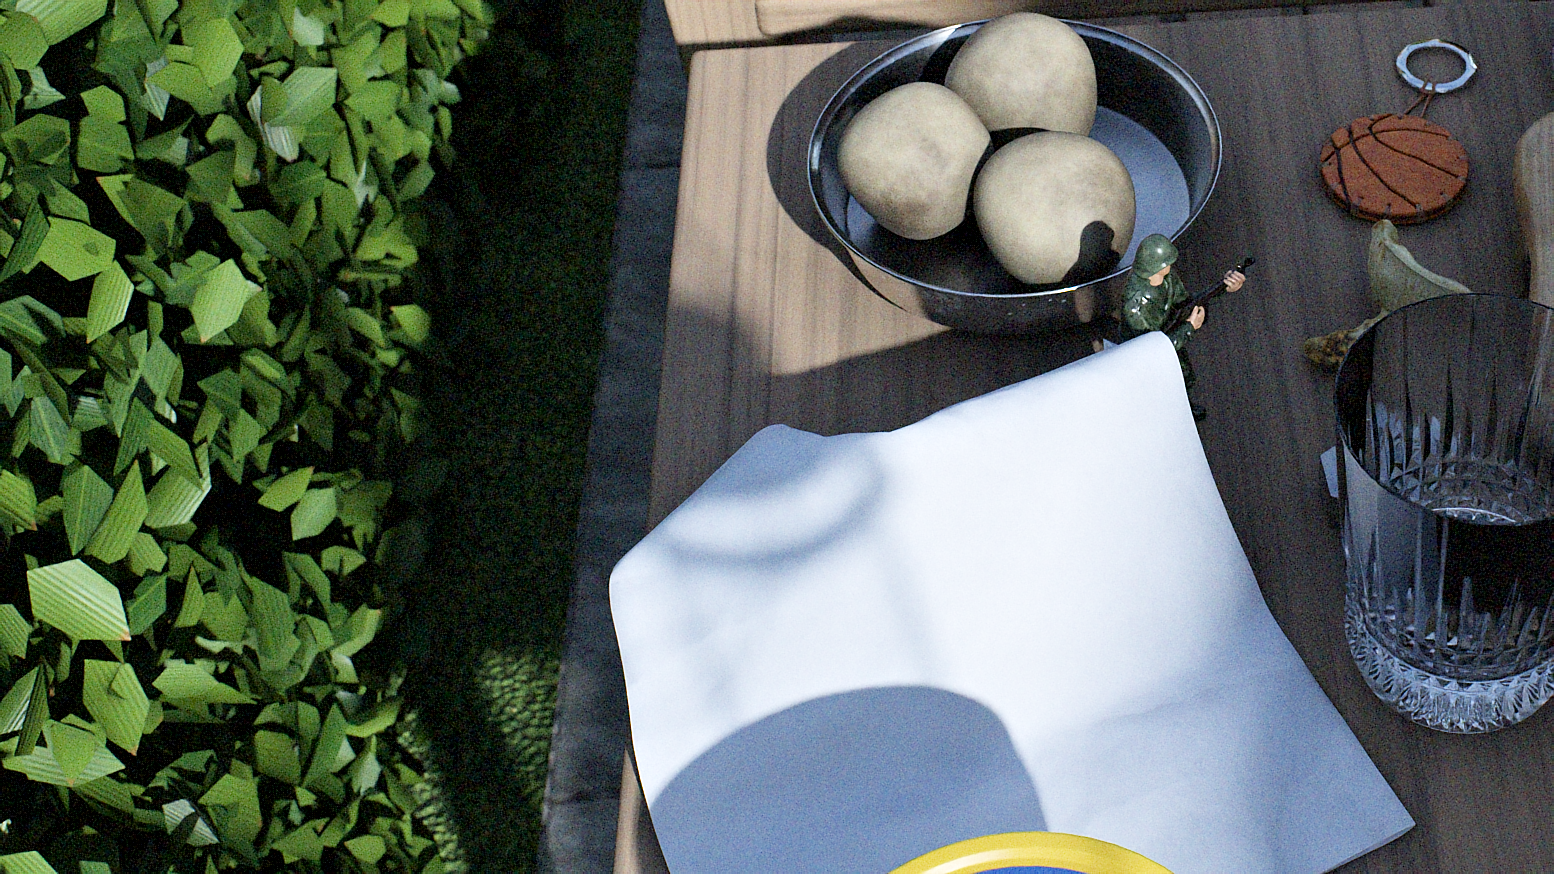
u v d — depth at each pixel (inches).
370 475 56.10
